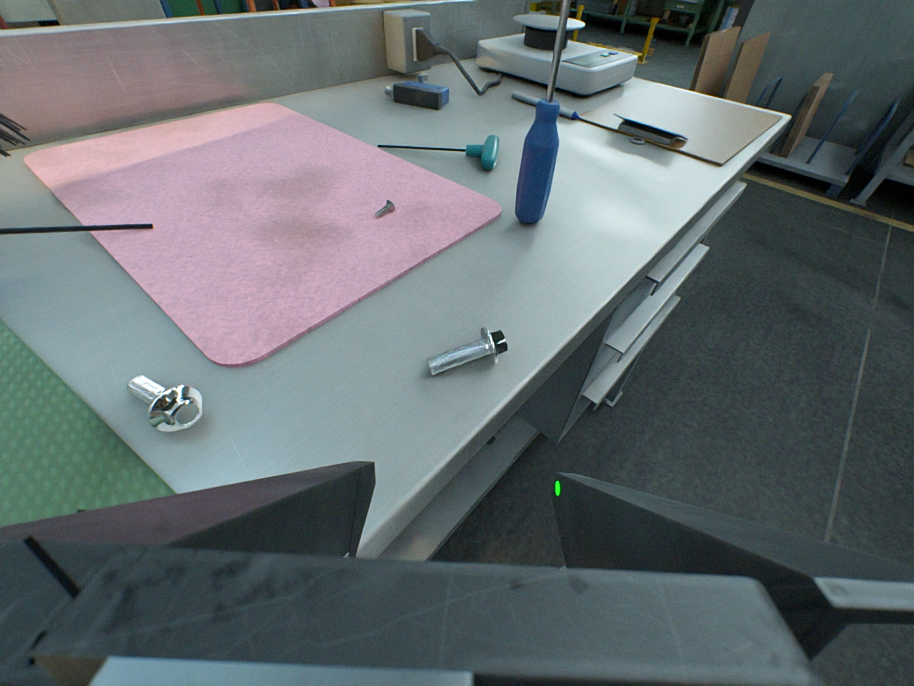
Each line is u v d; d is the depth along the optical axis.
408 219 0.371
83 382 0.231
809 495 1.106
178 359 0.246
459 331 0.277
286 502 0.060
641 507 0.070
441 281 0.315
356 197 0.394
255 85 0.571
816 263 1.937
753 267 1.882
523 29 3.070
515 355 0.265
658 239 0.378
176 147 0.451
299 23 0.573
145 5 0.918
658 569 0.063
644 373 1.383
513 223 0.383
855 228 2.209
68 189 0.374
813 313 1.666
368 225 0.359
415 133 0.531
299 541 0.067
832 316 1.660
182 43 0.489
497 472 0.893
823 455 1.197
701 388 1.351
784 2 2.714
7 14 2.215
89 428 0.209
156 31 0.467
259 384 0.237
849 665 0.846
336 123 0.541
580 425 1.222
